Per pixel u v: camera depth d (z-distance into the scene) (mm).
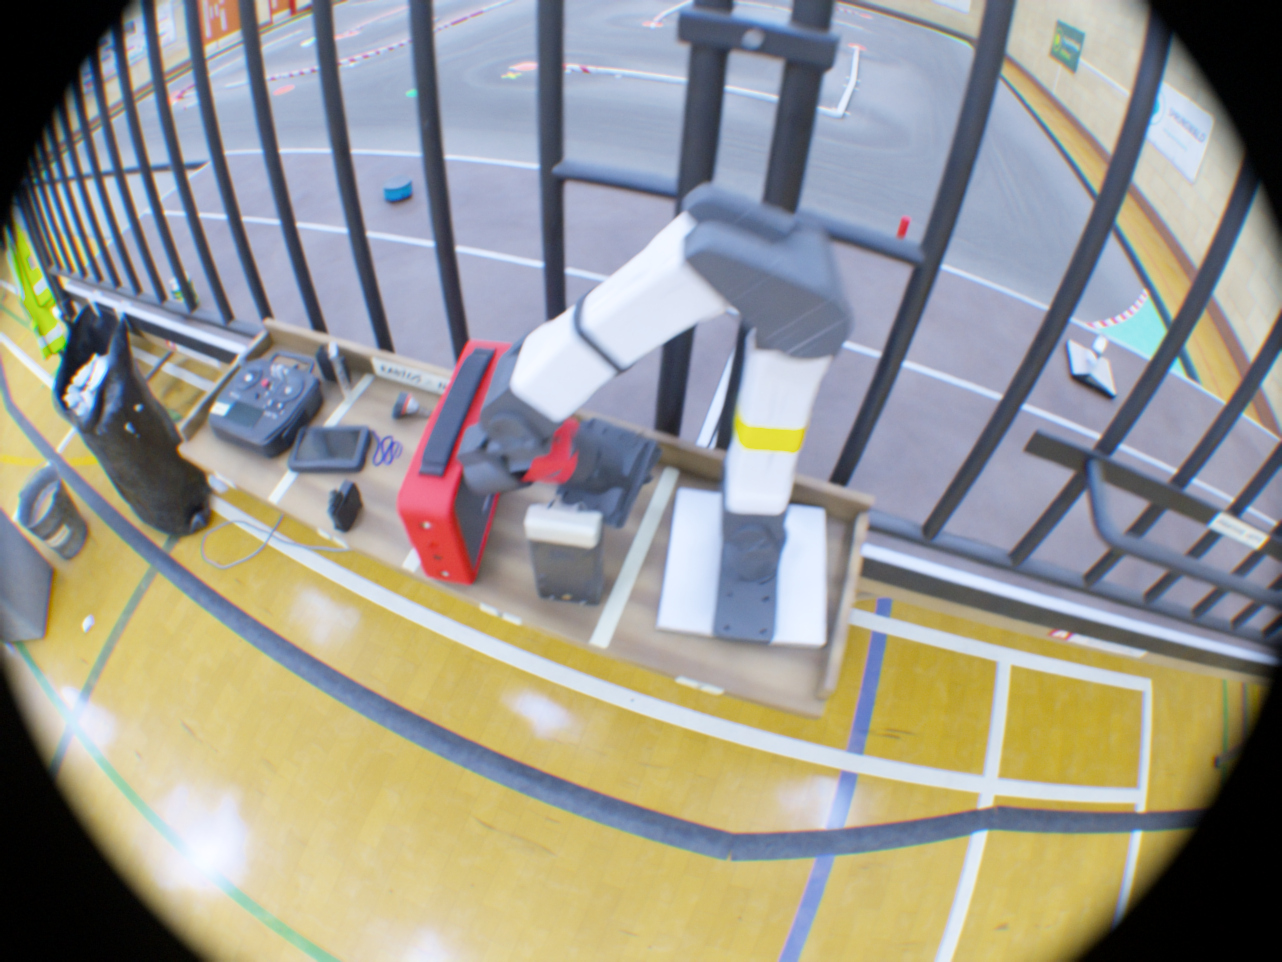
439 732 1439
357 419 850
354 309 1269
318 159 1852
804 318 397
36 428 1974
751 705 1545
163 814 1096
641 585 710
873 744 1464
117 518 1723
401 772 1357
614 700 1542
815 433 1093
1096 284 3209
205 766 1243
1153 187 4394
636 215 1552
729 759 1445
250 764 1285
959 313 1380
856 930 1108
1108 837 1151
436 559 647
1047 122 6302
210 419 778
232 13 9241
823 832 1303
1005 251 3263
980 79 380
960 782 1367
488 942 1076
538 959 1059
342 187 695
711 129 511
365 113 4297
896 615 1724
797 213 552
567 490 671
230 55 8128
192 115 5232
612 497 649
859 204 3392
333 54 555
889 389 657
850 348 1252
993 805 1306
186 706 1349
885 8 11223
